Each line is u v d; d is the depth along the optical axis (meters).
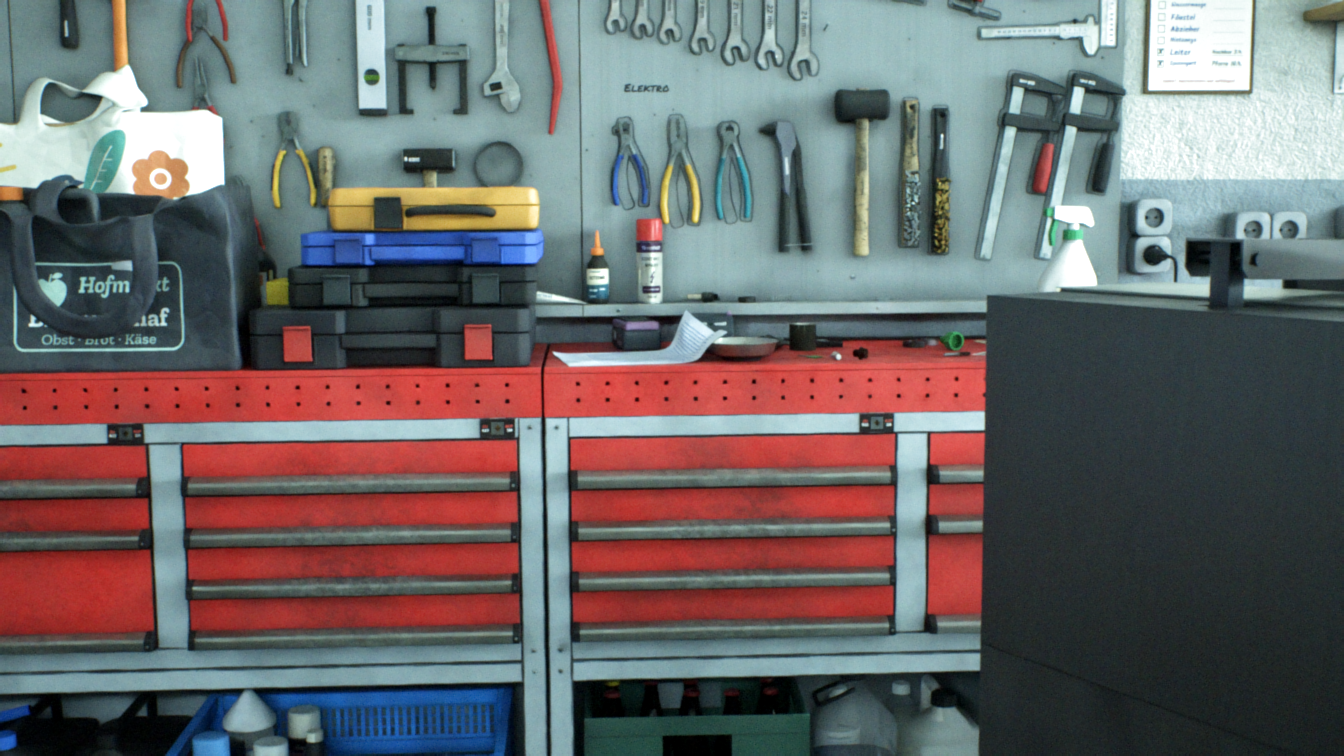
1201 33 3.022
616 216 2.977
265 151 2.924
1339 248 0.949
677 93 2.956
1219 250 0.925
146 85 2.897
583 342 3.017
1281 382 0.846
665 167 2.971
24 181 2.827
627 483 2.587
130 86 2.855
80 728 2.894
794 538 2.642
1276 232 3.035
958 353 2.710
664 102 2.956
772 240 3.000
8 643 2.561
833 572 2.633
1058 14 2.980
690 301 2.998
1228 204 3.076
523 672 2.643
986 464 1.056
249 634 2.589
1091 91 3.001
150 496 2.580
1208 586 0.899
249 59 2.902
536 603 2.630
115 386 2.545
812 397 2.825
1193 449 0.901
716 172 2.978
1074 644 0.995
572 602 2.634
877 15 2.960
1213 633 0.898
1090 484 0.974
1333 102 3.062
